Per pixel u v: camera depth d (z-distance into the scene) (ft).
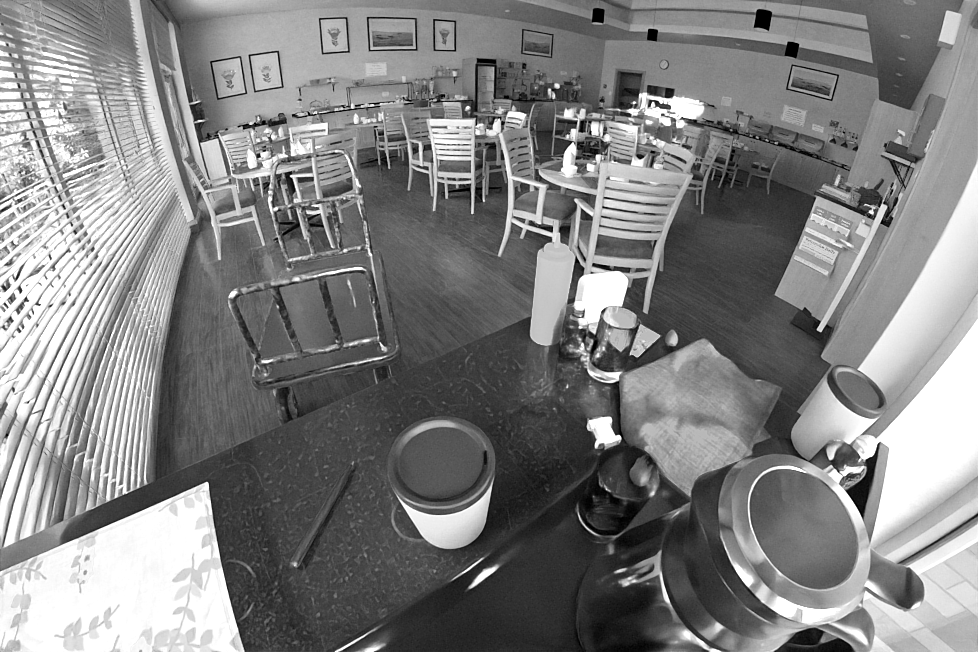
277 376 4.275
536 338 1.945
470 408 1.592
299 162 8.812
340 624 0.855
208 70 15.504
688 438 1.377
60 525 0.841
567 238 10.344
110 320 4.016
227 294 7.579
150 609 0.736
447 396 1.644
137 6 5.985
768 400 1.621
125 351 4.087
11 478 1.407
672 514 0.718
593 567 0.900
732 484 0.514
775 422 1.512
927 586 1.789
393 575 1.002
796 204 17.908
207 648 0.701
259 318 6.834
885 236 5.462
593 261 6.510
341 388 5.430
